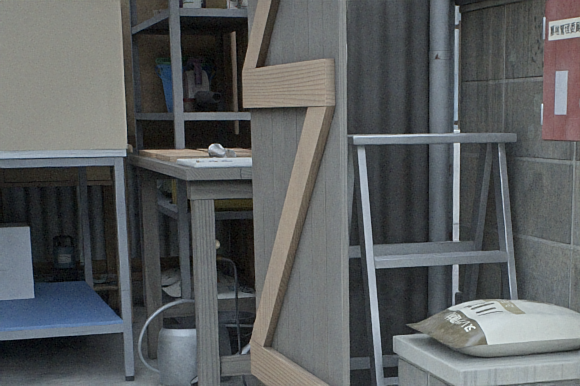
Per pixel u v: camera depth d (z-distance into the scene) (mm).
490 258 3016
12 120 3985
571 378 2491
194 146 6046
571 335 2544
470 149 3387
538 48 2938
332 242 2671
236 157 4085
